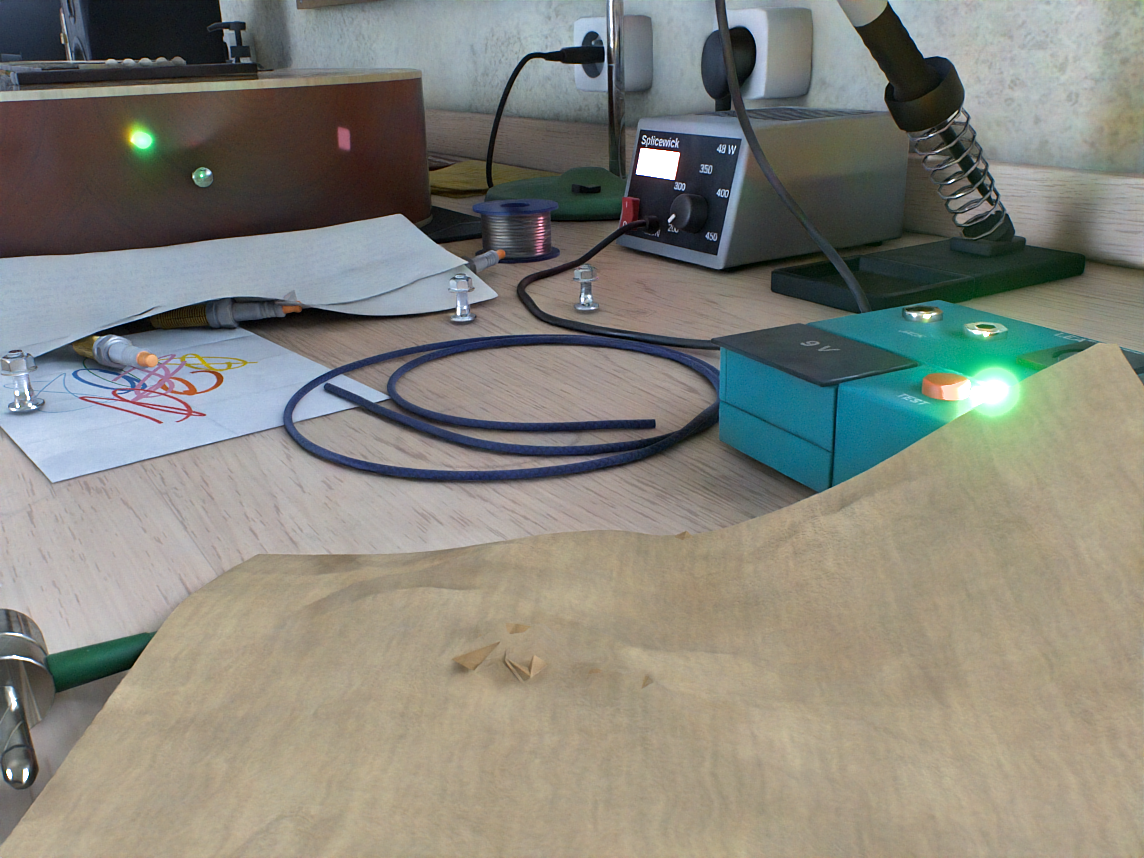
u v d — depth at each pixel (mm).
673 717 197
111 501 336
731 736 195
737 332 501
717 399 398
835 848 176
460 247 725
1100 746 196
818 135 624
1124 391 236
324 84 685
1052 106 646
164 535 311
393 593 245
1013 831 182
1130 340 470
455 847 170
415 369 460
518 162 1159
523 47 1142
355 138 710
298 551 299
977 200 597
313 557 286
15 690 218
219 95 651
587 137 1036
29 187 614
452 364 466
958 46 692
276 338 515
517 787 185
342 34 1554
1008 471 241
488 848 171
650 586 265
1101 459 230
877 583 243
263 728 200
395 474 345
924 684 217
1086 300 539
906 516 251
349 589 250
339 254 648
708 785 183
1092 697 204
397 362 471
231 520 320
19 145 605
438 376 450
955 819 183
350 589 250
